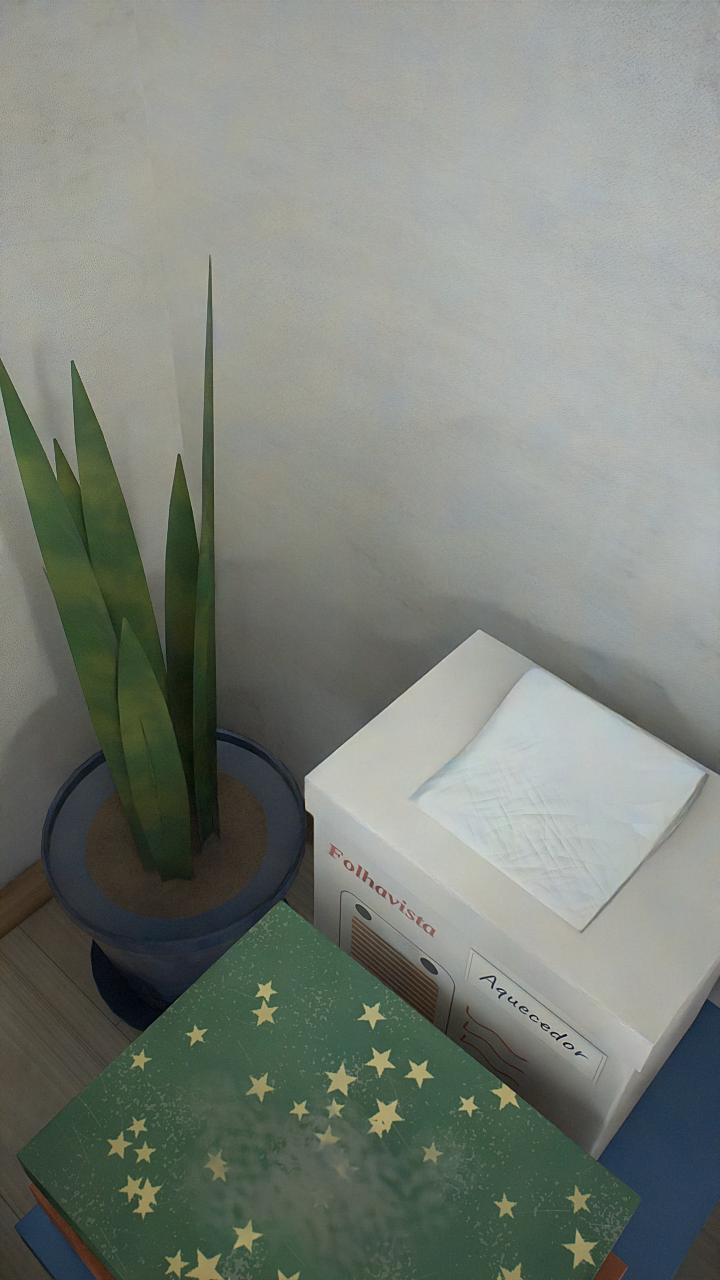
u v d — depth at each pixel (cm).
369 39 71.1
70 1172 66.2
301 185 82.2
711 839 73.7
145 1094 69.6
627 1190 66.3
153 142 91.4
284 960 76.4
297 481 103.1
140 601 95.6
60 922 133.7
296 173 81.9
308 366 92.9
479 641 86.6
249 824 115.6
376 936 83.5
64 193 88.1
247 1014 73.5
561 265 70.1
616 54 60.5
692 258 63.7
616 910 69.6
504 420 80.6
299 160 81.0
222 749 122.5
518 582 89.1
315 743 129.5
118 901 108.8
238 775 120.3
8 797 121.4
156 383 106.5
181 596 96.5
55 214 88.4
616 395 72.5
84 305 95.1
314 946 77.2
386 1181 66.3
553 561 85.0
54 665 116.1
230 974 75.5
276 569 114.4
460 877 71.0
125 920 107.2
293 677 124.5
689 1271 108.5
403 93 71.5
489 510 86.9
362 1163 67.0
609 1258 71.6
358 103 74.5
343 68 73.8
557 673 91.9
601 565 81.7
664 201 63.0
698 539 74.2
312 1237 64.0
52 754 123.6
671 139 60.8
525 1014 73.1
